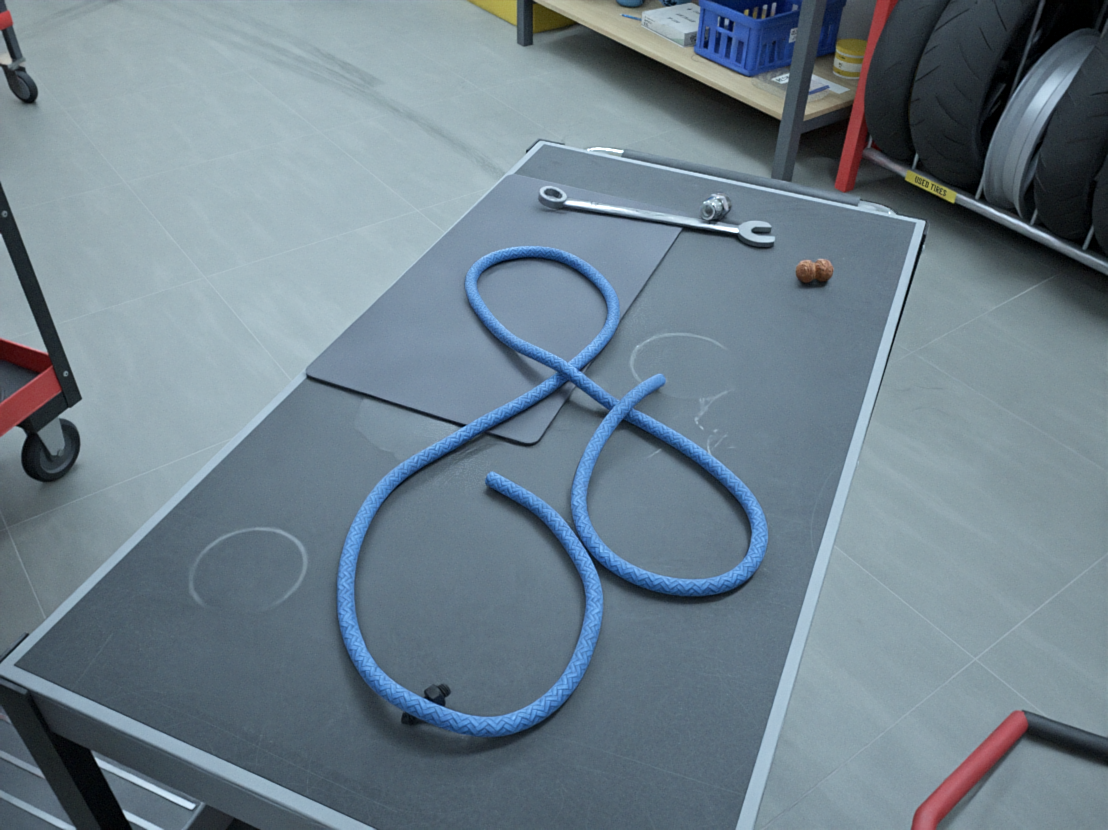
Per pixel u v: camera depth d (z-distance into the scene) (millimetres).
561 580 603
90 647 557
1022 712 1494
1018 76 2333
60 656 552
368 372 750
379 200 2728
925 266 2530
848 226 944
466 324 801
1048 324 2343
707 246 909
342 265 2469
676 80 3433
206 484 659
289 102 3215
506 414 704
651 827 485
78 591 588
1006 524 1838
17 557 1721
